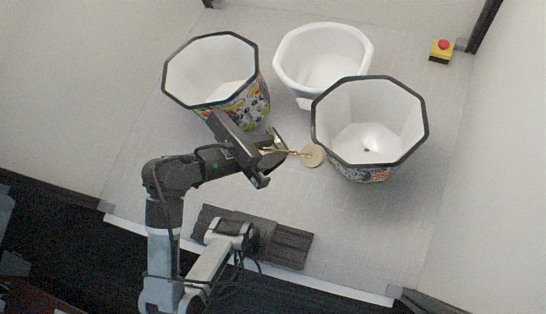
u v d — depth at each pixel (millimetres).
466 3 936
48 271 1732
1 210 1740
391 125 981
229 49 902
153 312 509
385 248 953
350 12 1116
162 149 1030
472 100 953
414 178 1006
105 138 944
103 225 1814
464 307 494
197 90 978
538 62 475
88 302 1692
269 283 1743
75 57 727
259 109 971
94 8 716
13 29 524
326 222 972
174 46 1110
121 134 1011
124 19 835
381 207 983
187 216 974
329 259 945
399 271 937
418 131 800
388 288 890
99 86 849
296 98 904
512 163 489
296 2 1119
